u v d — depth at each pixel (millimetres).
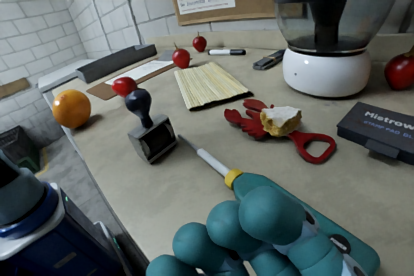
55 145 2376
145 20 1044
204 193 204
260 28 605
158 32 1020
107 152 301
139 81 567
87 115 393
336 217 150
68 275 611
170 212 192
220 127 296
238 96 360
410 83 264
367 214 144
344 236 118
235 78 430
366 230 135
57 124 2470
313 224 76
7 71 1917
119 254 883
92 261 661
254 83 402
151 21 1015
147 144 244
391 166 175
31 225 511
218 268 87
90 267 663
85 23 1865
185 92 405
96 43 1904
